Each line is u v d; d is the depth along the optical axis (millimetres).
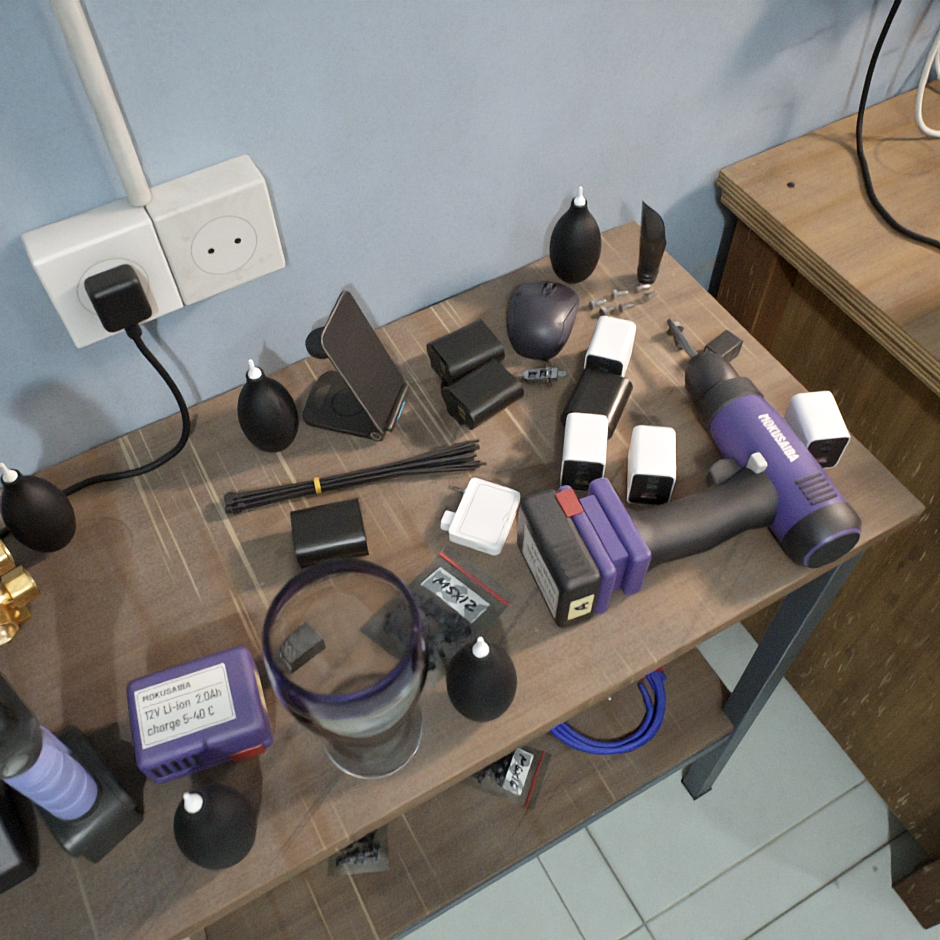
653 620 716
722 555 746
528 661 701
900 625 1150
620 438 816
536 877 1381
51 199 656
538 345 854
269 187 739
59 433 817
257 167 720
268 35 648
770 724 1498
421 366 872
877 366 994
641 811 1429
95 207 678
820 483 713
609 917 1346
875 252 905
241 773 661
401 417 838
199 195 678
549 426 826
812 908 1343
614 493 712
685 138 943
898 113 1027
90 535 780
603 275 931
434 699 687
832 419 762
